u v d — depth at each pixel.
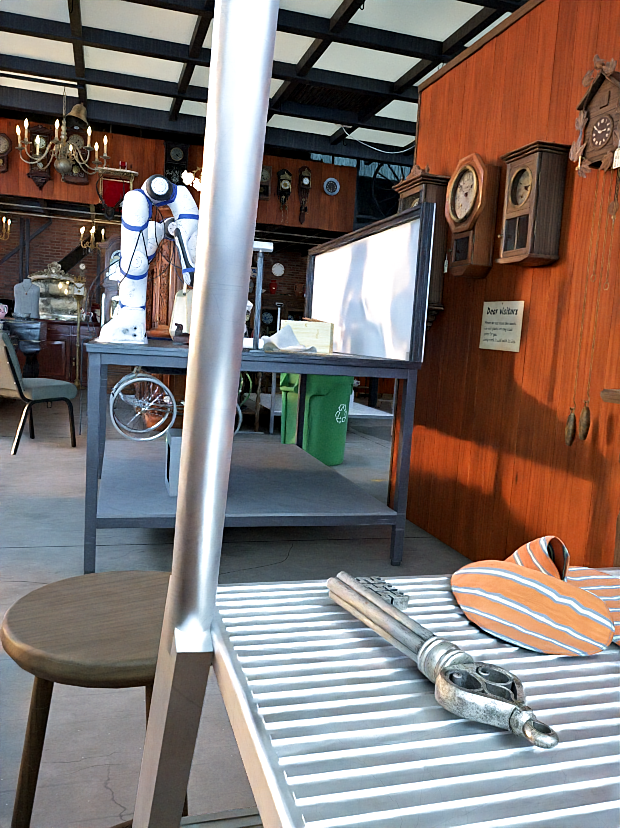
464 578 0.417
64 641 0.822
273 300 12.467
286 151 12.531
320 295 4.224
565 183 2.463
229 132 0.262
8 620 0.870
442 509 3.281
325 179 9.311
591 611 0.365
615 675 0.321
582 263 2.364
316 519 2.767
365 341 3.430
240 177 0.269
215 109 0.262
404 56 5.936
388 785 0.229
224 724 1.641
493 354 2.887
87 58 6.434
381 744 0.253
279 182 9.075
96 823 1.288
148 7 5.331
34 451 4.927
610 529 2.199
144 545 2.954
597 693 0.304
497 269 2.876
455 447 3.175
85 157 8.424
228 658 0.316
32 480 4.027
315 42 5.684
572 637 0.353
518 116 2.757
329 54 5.993
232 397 0.309
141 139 8.590
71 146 6.811
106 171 8.357
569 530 2.391
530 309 2.646
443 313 3.324
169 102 7.528
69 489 3.865
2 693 1.715
